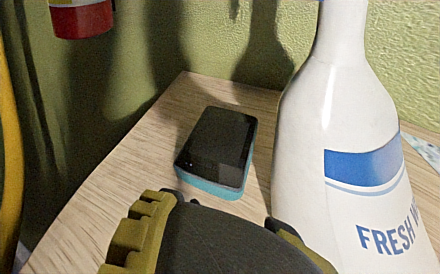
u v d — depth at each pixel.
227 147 0.229
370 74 0.150
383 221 0.141
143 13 0.442
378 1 0.273
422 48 0.270
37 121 0.749
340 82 0.138
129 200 0.204
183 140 0.270
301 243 0.095
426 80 0.277
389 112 0.146
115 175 0.228
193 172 0.202
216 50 0.389
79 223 0.195
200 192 0.207
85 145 0.644
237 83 0.377
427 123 0.288
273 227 0.098
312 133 0.135
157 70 0.458
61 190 0.776
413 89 0.282
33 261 0.188
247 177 0.219
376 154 0.136
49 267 0.183
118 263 0.078
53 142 0.732
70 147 0.688
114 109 0.545
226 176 0.197
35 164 0.829
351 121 0.132
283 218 0.166
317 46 0.152
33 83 0.697
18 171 0.544
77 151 0.674
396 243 0.144
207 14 0.382
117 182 0.221
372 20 0.280
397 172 0.147
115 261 0.079
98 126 0.591
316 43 0.153
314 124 0.135
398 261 0.144
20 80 0.735
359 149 0.132
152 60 0.458
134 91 0.500
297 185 0.149
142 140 0.273
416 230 0.153
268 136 0.266
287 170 0.153
